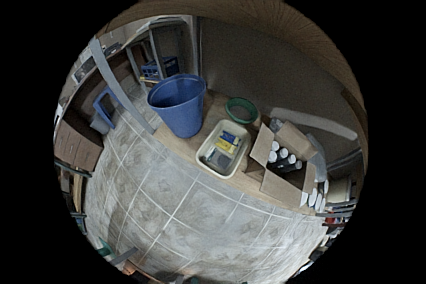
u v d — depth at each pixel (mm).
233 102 573
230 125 473
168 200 491
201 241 372
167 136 482
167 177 556
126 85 845
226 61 435
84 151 278
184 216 454
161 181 540
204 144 397
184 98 443
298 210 301
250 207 490
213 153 449
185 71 645
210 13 58
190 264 236
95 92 362
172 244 333
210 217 462
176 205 482
